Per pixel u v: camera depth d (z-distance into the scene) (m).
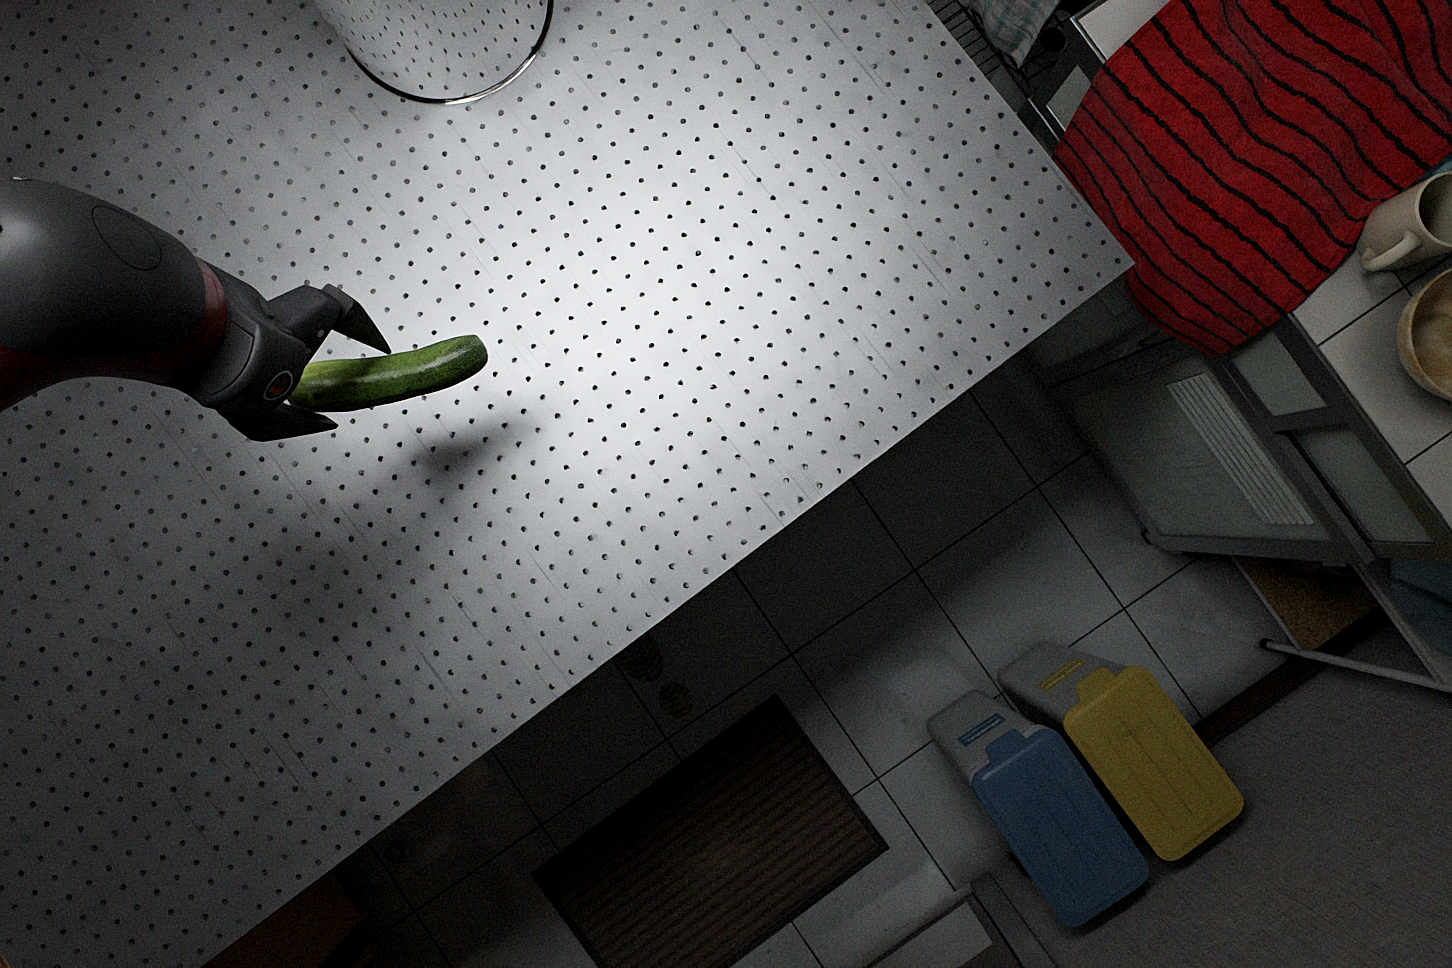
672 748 1.771
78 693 0.933
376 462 0.945
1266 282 0.985
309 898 1.591
